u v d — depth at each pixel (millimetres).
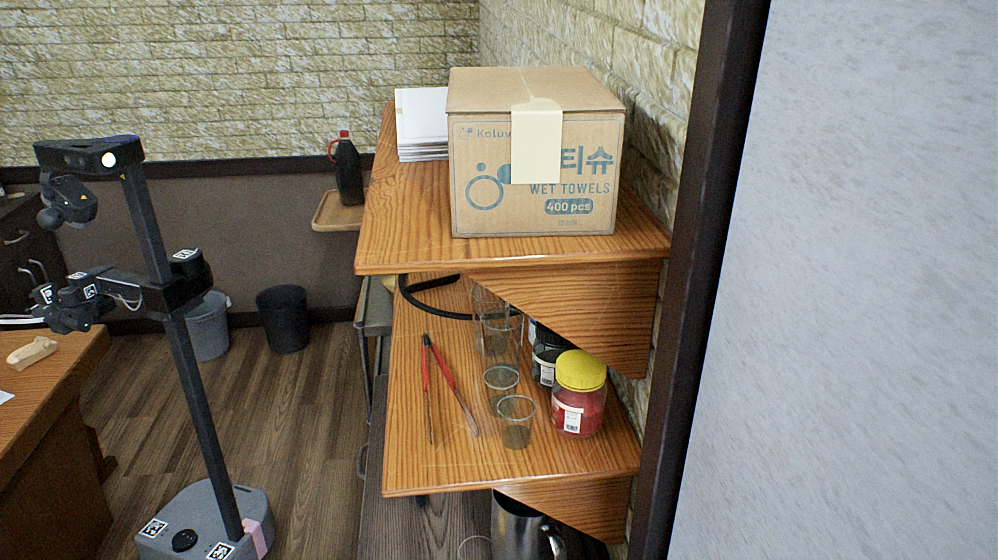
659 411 668
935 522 328
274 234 3064
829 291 406
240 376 2908
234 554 1884
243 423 2623
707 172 526
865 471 381
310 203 3011
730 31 473
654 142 700
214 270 3117
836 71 387
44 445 1824
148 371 2944
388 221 689
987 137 285
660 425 668
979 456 299
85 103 2689
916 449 339
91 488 2053
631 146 801
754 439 515
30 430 1561
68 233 2946
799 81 426
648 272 698
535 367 887
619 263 688
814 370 427
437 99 1085
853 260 381
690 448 651
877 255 360
